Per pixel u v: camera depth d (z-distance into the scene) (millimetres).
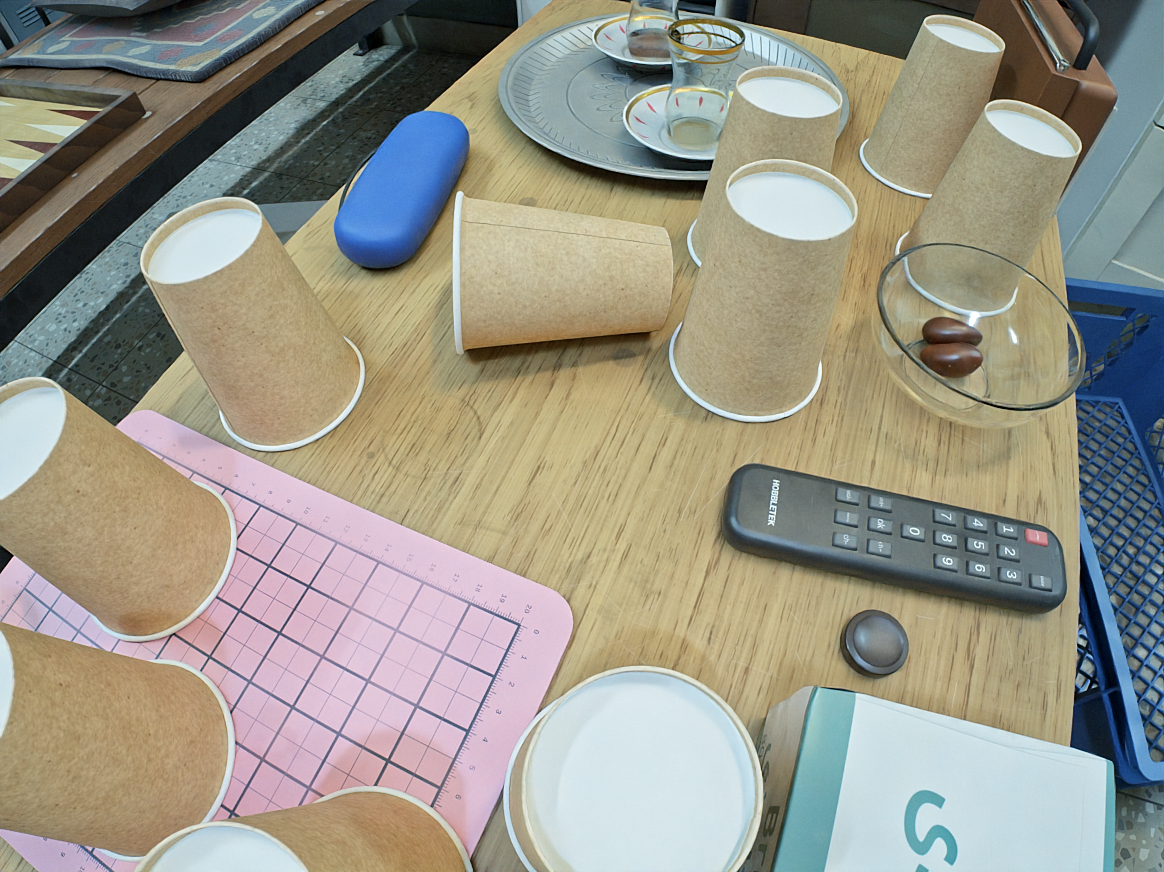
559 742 158
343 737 253
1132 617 723
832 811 177
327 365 326
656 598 289
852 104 529
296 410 322
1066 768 177
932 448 330
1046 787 175
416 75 1522
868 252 417
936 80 390
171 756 212
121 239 1203
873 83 553
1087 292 745
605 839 146
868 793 179
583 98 527
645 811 149
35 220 524
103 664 201
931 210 372
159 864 138
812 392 347
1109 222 767
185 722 227
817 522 290
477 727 256
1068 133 315
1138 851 574
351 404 349
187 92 643
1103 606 508
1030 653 266
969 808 174
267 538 305
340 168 1297
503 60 578
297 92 1506
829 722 192
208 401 357
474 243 306
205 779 229
